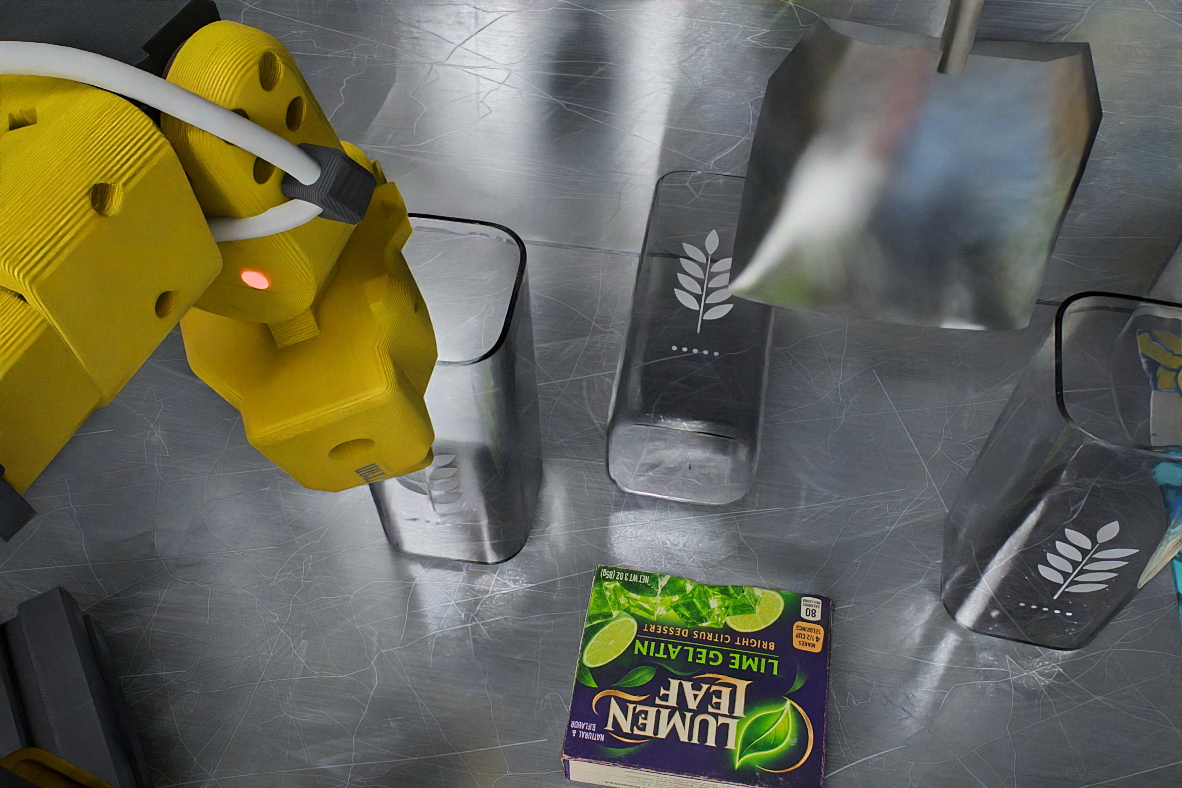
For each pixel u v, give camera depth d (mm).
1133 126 423
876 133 311
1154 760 388
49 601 379
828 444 464
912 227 335
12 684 365
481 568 431
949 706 399
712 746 362
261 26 449
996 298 355
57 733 352
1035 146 306
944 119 304
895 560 433
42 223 131
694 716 367
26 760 240
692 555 434
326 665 408
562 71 444
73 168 135
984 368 487
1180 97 409
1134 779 384
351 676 405
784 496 449
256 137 153
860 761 388
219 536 438
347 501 448
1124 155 435
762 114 324
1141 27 389
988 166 313
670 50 428
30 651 369
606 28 424
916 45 291
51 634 372
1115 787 383
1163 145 428
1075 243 476
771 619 387
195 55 150
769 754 360
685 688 373
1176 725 395
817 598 393
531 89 454
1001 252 337
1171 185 443
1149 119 419
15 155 134
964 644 413
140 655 410
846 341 496
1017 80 292
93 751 349
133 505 447
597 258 524
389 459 243
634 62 435
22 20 154
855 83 300
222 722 395
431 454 290
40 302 132
